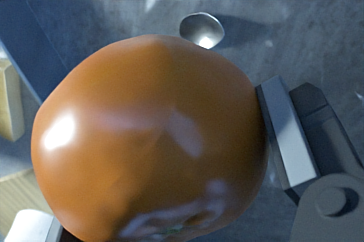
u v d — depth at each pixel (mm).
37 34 455
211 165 78
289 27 377
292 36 382
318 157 74
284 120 80
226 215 90
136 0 406
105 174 77
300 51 389
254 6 374
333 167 70
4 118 546
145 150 75
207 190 79
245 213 570
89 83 80
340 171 68
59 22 452
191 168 76
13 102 536
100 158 76
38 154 85
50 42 472
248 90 90
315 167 70
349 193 59
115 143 75
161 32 422
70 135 78
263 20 380
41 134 85
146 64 81
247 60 413
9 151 646
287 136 77
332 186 60
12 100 532
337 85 401
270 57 403
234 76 90
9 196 711
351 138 436
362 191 58
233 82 88
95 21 437
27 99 552
